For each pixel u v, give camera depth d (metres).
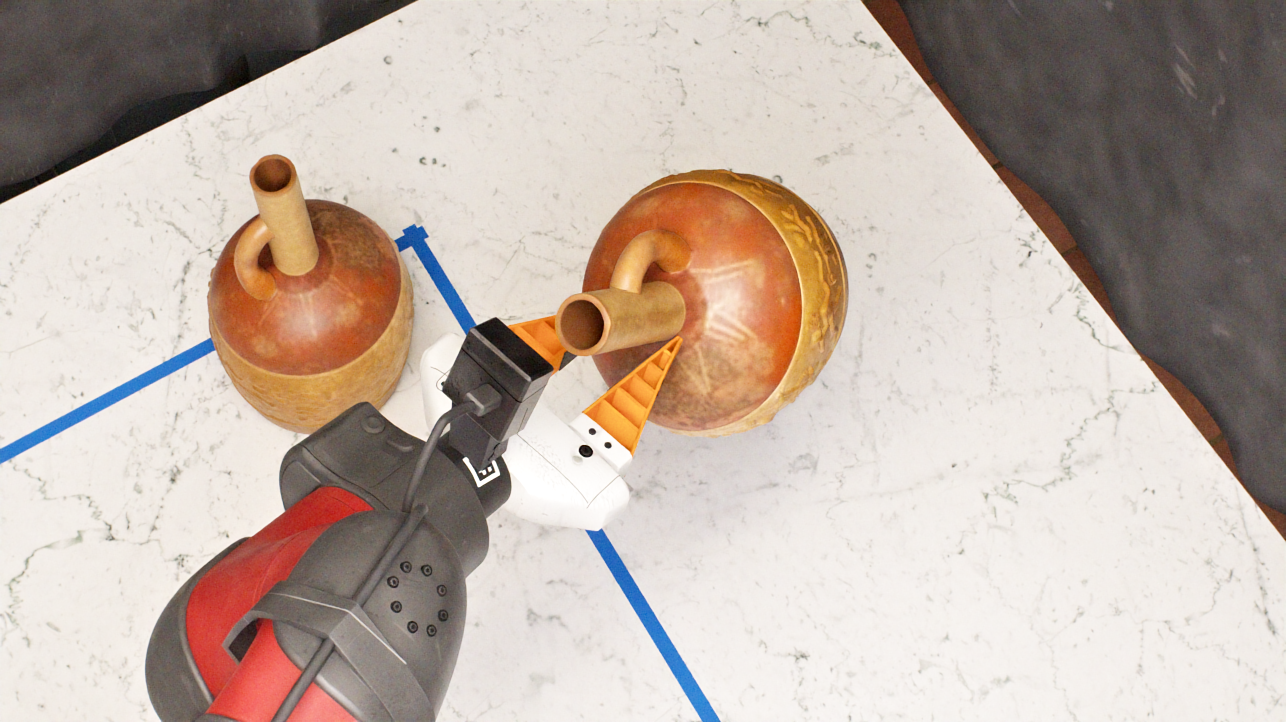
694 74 1.661
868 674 1.423
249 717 0.709
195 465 1.478
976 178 1.624
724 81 1.659
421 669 0.752
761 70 1.665
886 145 1.635
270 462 1.482
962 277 1.580
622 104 1.644
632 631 1.431
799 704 1.411
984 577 1.462
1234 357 1.461
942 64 1.643
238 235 1.407
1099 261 1.573
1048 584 1.461
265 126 1.620
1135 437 1.520
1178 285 1.459
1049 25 1.465
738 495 1.484
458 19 1.678
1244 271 1.390
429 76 1.649
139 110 2.004
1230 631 1.450
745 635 1.433
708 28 1.683
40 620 1.418
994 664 1.431
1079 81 1.478
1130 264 1.519
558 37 1.673
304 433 1.475
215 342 1.412
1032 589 1.459
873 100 1.656
